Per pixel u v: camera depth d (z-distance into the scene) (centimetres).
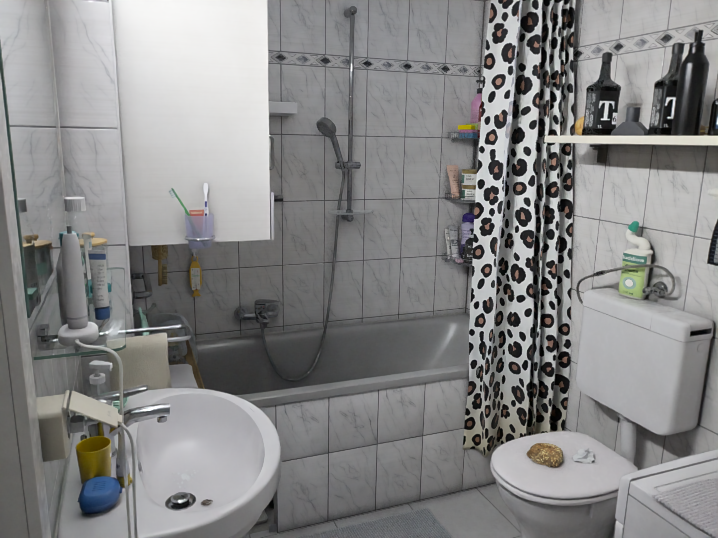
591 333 214.5
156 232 160.7
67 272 88.6
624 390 201.6
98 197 151.7
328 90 267.8
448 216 304.6
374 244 292.5
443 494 253.2
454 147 297.4
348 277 291.2
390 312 304.0
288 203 272.1
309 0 256.4
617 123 214.8
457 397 244.7
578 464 191.5
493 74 226.3
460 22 284.4
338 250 286.2
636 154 207.7
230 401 147.3
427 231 301.9
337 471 230.9
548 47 223.5
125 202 156.2
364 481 236.5
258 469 129.1
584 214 233.1
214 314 270.4
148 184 157.4
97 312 101.0
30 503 75.0
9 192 69.7
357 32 267.1
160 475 138.4
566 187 237.7
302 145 268.8
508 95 224.4
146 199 158.0
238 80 160.2
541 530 185.6
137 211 157.8
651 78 199.8
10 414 71.9
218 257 265.5
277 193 269.2
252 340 274.0
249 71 160.7
